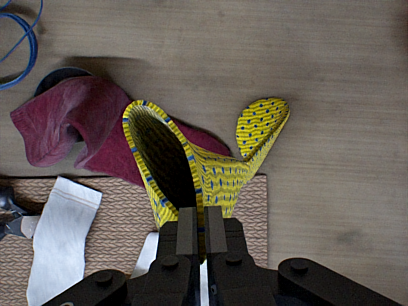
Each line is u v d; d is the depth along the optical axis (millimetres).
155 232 542
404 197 531
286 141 530
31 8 526
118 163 532
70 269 548
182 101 530
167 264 137
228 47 522
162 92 530
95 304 123
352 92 521
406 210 532
